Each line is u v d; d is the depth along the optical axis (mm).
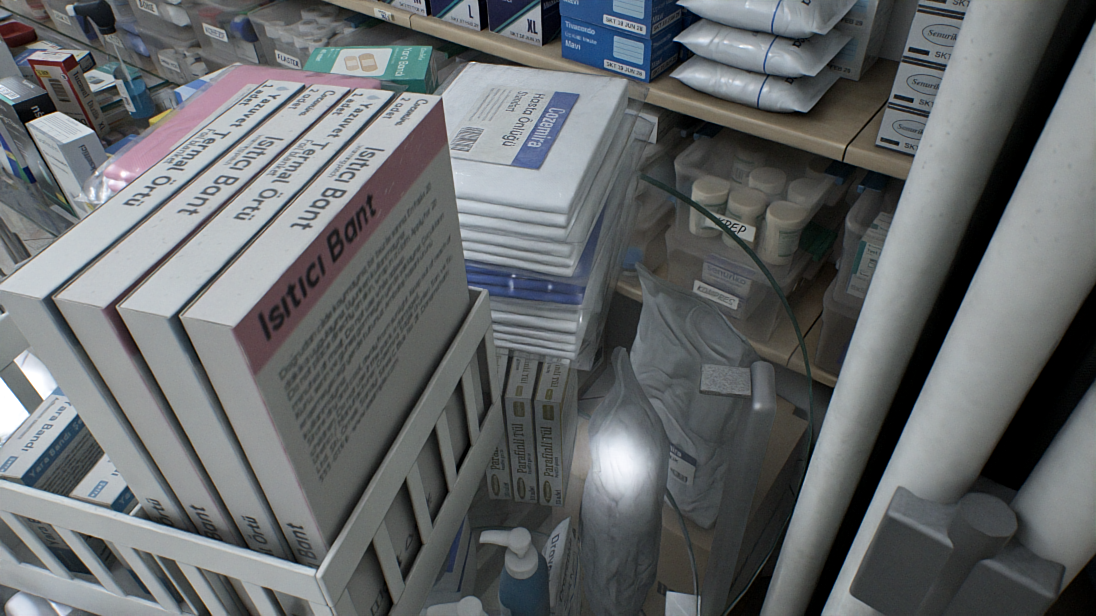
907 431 221
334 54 758
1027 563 209
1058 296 169
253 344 263
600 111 616
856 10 1243
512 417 848
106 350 277
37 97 1361
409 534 438
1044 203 159
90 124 1696
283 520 338
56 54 1622
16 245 1748
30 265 278
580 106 623
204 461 318
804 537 374
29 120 1366
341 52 761
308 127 350
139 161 572
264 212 299
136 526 353
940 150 230
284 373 284
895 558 230
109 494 402
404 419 400
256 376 268
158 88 1927
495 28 1489
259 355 267
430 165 371
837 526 366
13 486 369
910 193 246
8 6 2862
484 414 530
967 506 209
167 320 256
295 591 348
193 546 349
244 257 279
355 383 340
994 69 210
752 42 1181
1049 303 170
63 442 436
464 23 1518
